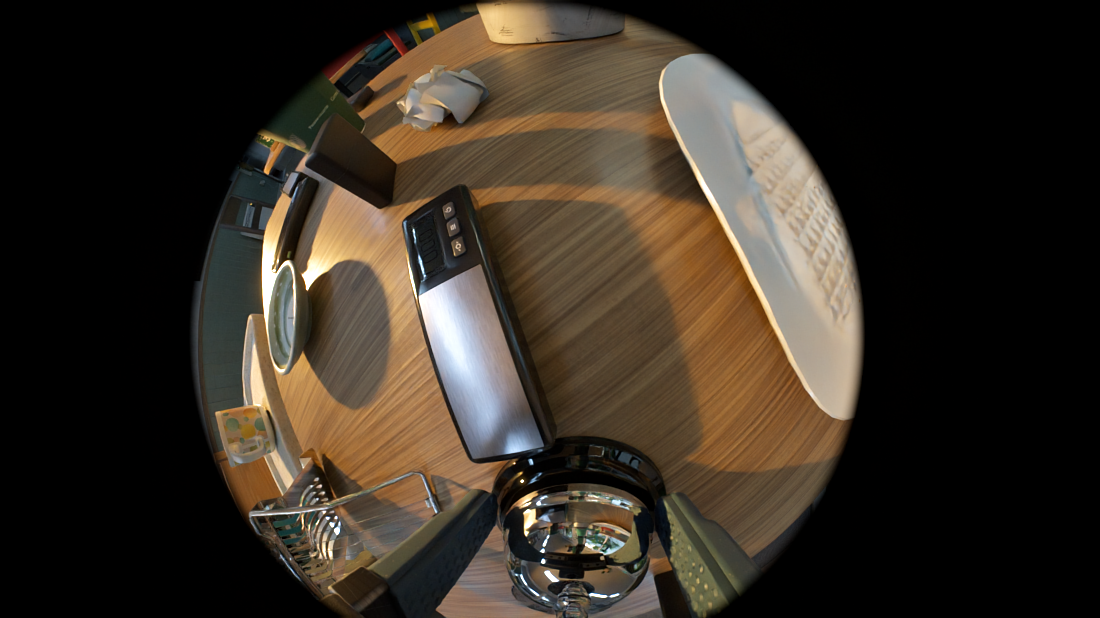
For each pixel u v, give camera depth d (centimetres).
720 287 6.6
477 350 6.9
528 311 8.3
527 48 8.2
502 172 8.5
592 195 7.7
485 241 7.0
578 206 7.8
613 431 7.6
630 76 6.8
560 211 8.0
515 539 5.1
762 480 5.6
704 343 6.8
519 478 7.3
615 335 7.6
